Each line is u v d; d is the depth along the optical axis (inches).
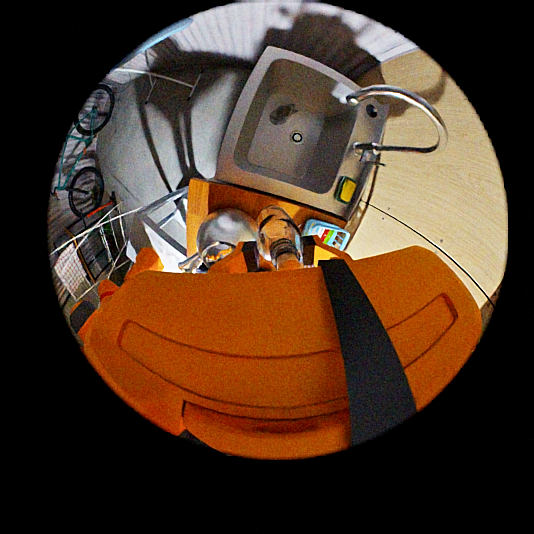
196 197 15.35
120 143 26.38
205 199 15.69
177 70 18.67
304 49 13.55
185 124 33.64
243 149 19.29
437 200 6.82
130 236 18.40
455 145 3.45
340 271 1.97
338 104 16.17
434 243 6.90
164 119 29.84
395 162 12.04
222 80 27.46
